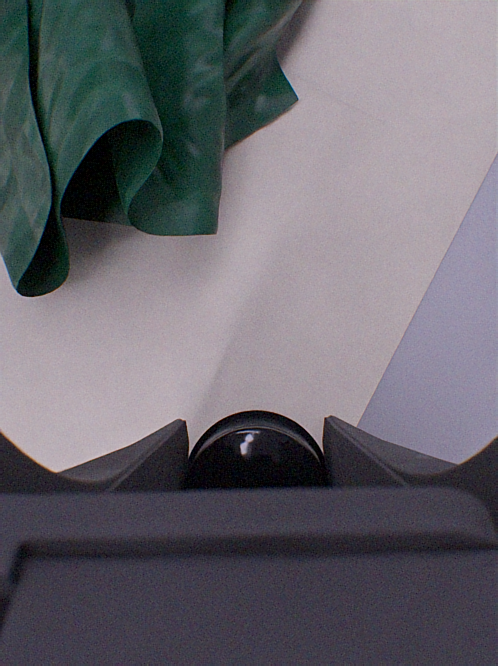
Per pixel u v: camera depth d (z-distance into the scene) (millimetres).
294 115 169
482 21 170
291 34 171
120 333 165
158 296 165
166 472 122
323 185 167
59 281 159
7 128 139
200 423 162
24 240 138
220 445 139
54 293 166
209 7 138
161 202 139
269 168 168
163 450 118
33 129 124
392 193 166
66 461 162
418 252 164
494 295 163
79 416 163
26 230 136
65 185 117
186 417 162
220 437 139
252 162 168
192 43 139
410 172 166
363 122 168
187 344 164
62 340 165
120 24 112
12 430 163
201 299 165
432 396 161
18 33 140
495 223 165
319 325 163
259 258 166
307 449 138
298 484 137
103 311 166
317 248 165
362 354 162
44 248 161
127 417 163
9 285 167
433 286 164
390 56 170
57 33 115
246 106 166
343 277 164
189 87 138
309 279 165
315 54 170
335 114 169
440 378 162
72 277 167
